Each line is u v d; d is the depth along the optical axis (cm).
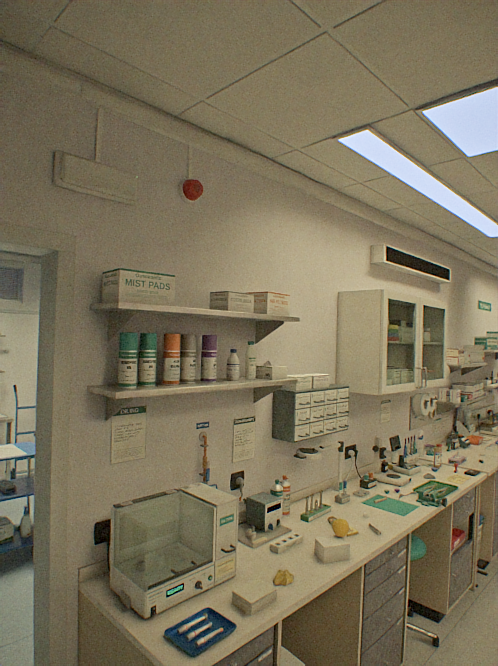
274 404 229.4
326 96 164.6
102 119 159.6
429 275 349.0
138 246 172.8
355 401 289.9
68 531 152.9
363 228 295.8
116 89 164.1
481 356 416.2
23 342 520.4
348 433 284.1
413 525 214.0
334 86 157.7
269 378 202.9
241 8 120.1
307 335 251.8
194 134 187.7
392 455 280.3
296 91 161.9
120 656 132.4
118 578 145.9
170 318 184.0
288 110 176.1
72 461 154.1
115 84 159.8
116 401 157.2
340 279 275.9
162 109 177.8
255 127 193.0
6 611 267.8
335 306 272.0
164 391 156.0
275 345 231.9
